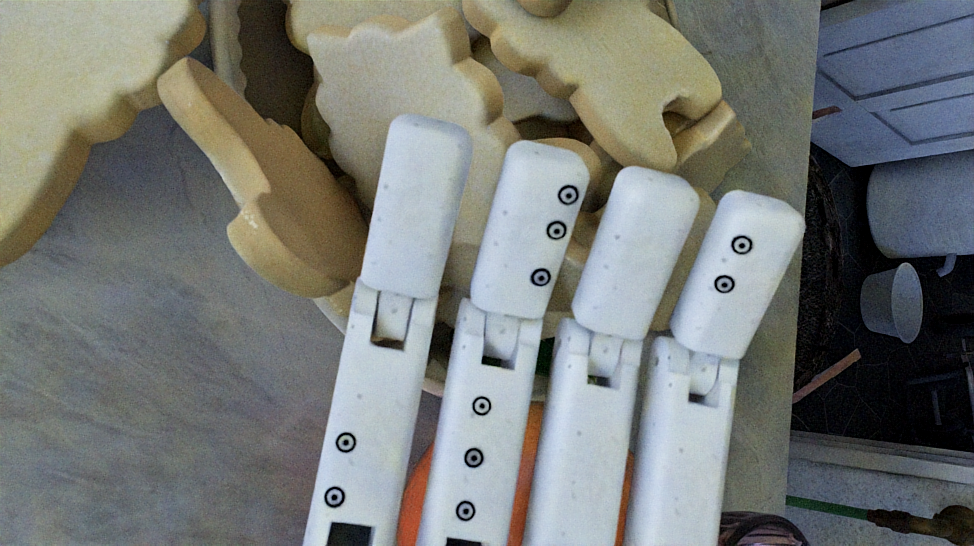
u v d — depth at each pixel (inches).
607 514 5.21
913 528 41.88
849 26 60.80
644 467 5.51
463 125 6.39
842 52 65.65
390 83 6.60
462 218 7.08
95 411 7.29
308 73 8.92
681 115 8.68
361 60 6.65
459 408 5.09
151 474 7.61
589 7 7.78
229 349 8.18
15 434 6.85
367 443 4.94
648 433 5.55
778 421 16.23
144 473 7.56
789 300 16.75
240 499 8.21
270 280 5.08
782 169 16.72
